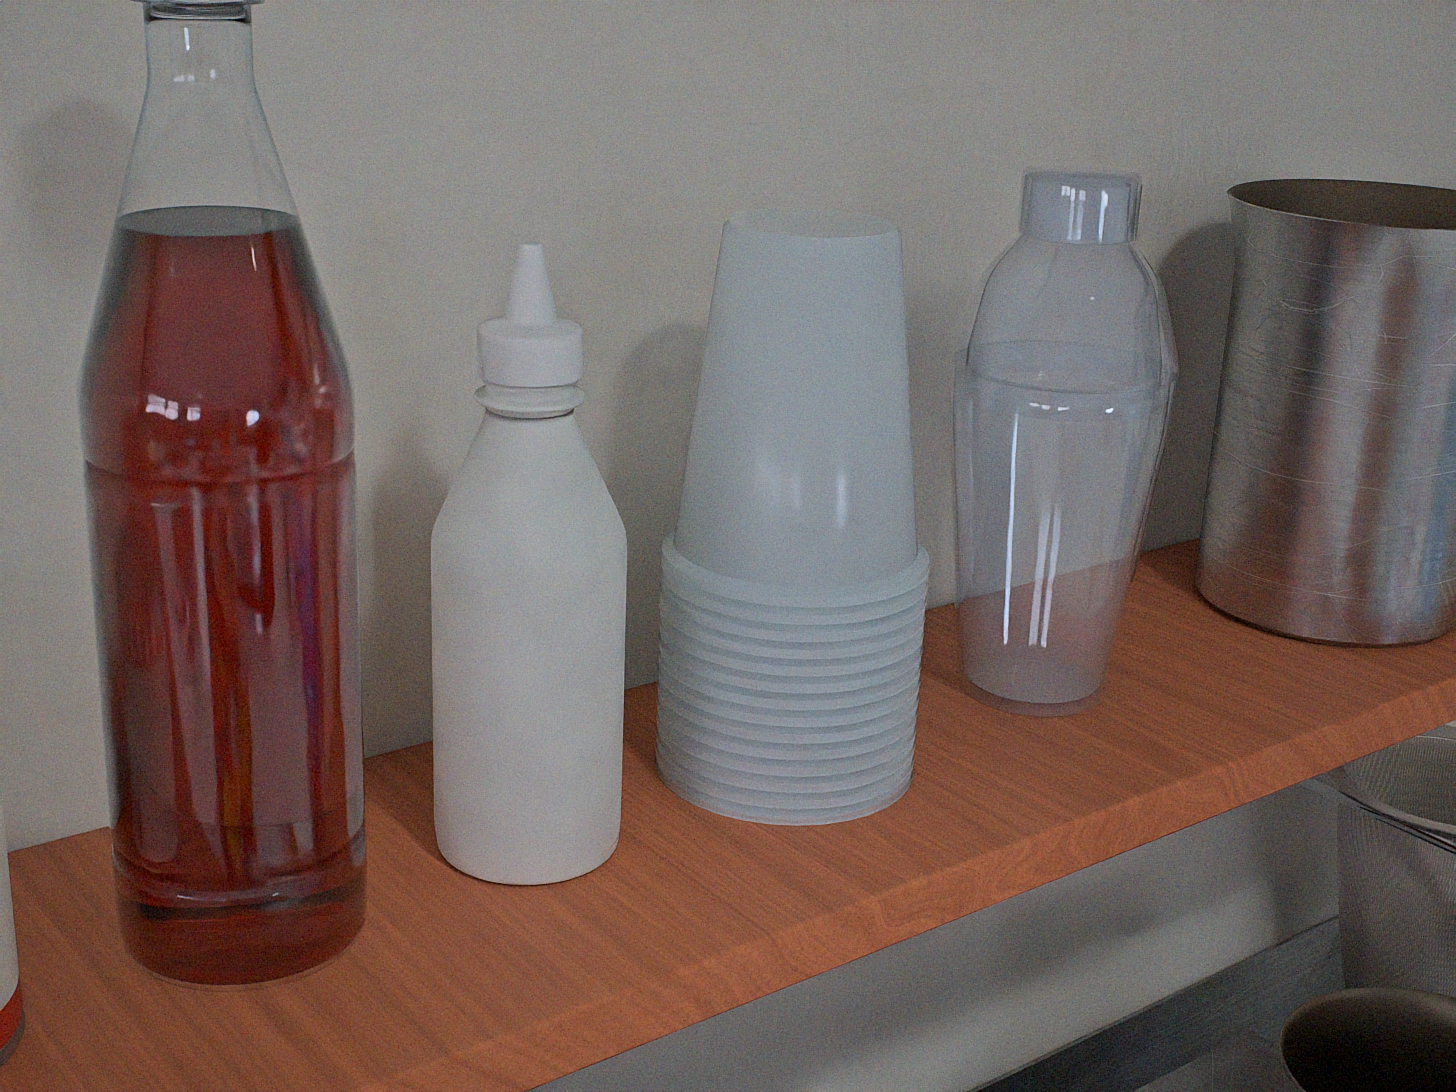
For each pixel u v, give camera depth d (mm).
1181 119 861
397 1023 528
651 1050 824
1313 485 803
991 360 830
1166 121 855
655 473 733
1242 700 764
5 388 570
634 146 683
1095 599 868
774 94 715
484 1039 523
